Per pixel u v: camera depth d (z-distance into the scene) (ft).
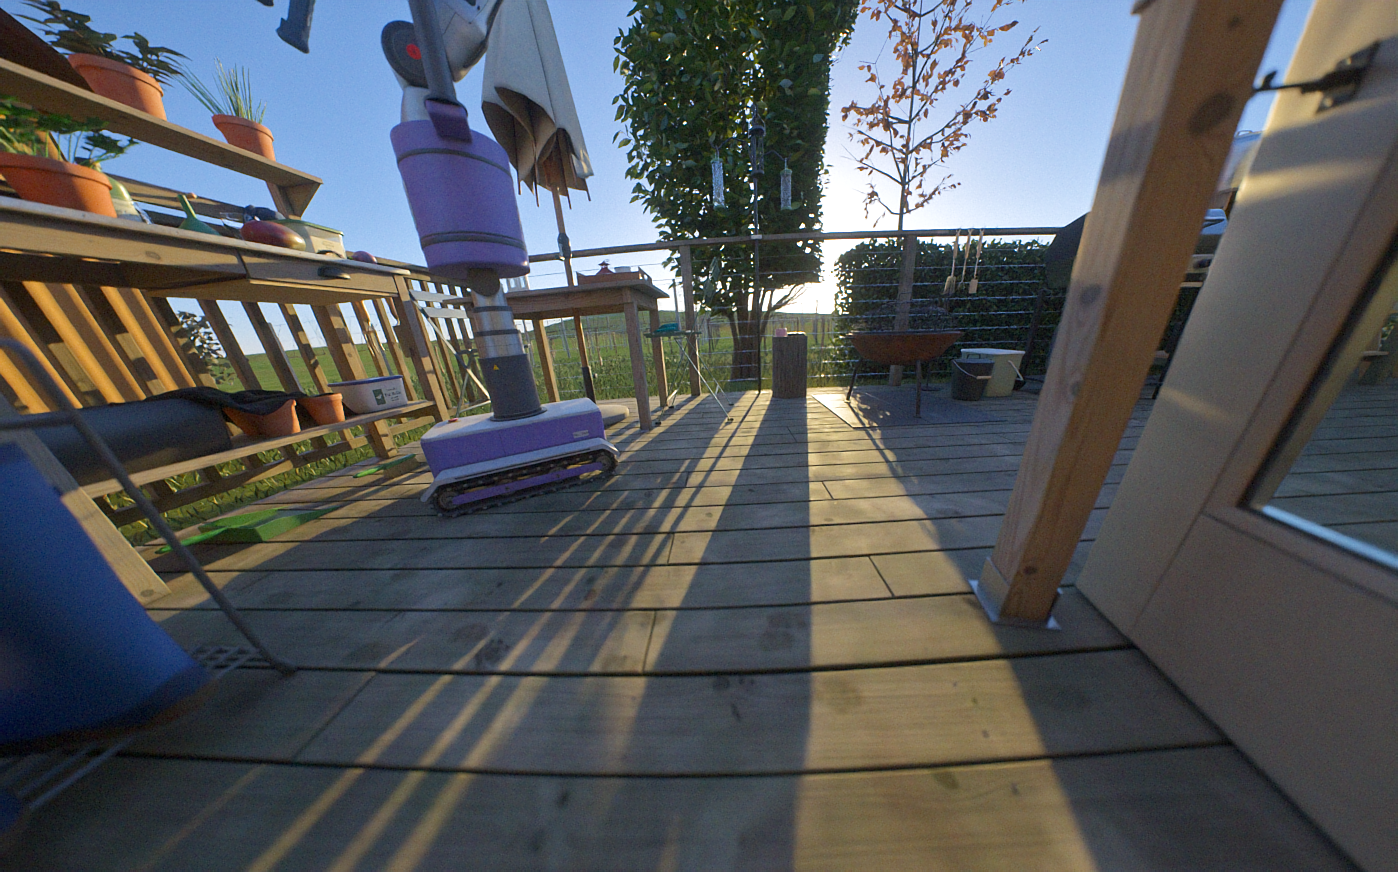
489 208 2.831
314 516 3.229
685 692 1.469
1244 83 0.857
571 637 1.778
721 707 1.398
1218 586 1.157
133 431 2.182
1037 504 1.472
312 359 4.220
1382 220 0.811
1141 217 1.024
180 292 2.760
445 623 1.890
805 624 1.785
